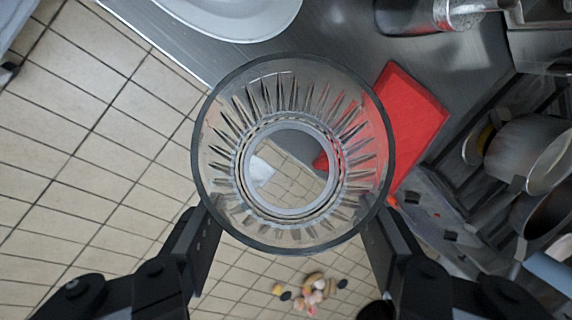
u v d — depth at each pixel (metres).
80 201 1.100
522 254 0.748
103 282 0.073
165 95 1.047
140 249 1.305
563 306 1.102
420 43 0.375
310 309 2.037
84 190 1.088
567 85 0.565
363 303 2.434
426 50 0.384
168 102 1.063
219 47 0.278
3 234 1.049
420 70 0.396
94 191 1.103
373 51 0.351
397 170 0.461
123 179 1.127
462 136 0.519
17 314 1.212
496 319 0.067
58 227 1.113
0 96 0.871
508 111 0.604
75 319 0.064
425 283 0.073
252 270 1.678
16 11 0.661
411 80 0.383
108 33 0.899
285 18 0.267
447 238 0.839
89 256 1.219
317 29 0.310
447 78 0.425
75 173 1.047
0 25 0.651
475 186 0.703
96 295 0.070
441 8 0.247
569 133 0.540
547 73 0.411
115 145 1.057
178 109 1.089
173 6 0.228
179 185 1.237
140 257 1.324
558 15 0.346
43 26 0.836
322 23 0.309
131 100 1.010
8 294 1.158
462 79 0.439
